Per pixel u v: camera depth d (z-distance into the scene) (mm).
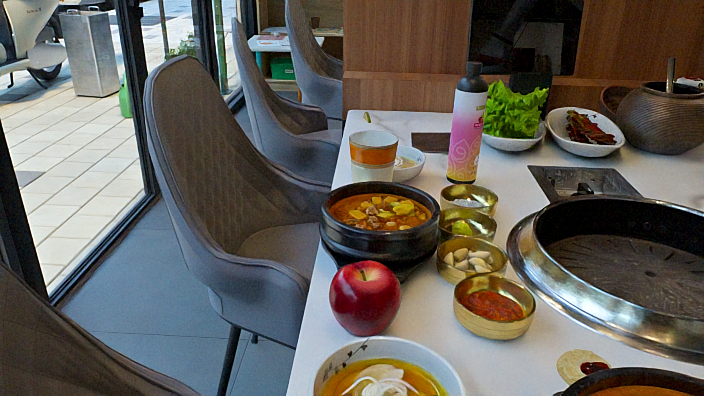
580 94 1317
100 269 1983
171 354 1585
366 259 643
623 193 939
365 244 640
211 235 1128
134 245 2143
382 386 471
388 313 547
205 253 991
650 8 1301
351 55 1388
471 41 1193
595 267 749
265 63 4431
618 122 1139
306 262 1200
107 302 1804
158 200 2516
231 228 1245
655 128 1059
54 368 604
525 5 1173
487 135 1062
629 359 552
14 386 547
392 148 815
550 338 579
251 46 3548
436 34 1354
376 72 1397
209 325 1707
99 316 1737
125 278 1933
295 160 1664
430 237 668
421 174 986
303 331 581
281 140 1618
